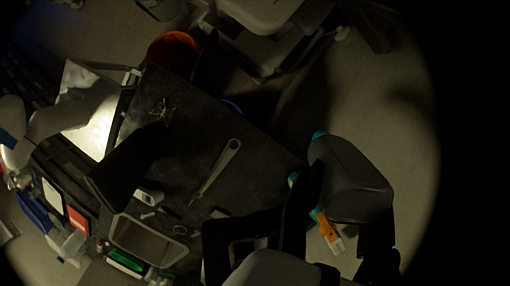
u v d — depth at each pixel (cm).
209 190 41.1
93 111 54.4
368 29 17.3
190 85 32.0
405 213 11.9
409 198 12.3
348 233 21.2
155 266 62.4
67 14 90.6
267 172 37.6
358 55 39.9
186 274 62.9
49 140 68.8
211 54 47.1
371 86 30.7
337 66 52.2
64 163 67.3
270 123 95.2
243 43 65.7
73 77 49.6
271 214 7.2
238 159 37.1
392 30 13.9
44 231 60.7
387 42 15.7
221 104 32.9
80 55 108.3
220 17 60.8
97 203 65.4
